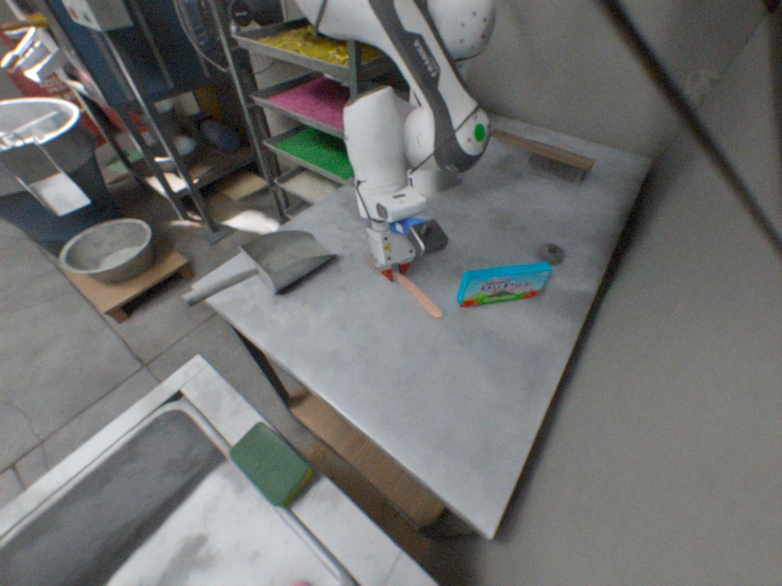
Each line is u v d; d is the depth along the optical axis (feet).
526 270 1.700
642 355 1.042
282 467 1.174
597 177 2.768
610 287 2.020
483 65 3.448
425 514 2.891
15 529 1.126
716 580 0.438
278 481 1.146
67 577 1.409
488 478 1.303
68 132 4.514
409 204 1.494
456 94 1.351
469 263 2.083
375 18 1.188
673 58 2.582
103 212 5.470
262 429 1.257
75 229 5.205
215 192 7.003
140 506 1.574
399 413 1.464
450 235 2.256
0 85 7.275
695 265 1.047
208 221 5.893
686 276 1.064
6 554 1.123
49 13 3.870
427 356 1.650
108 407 4.020
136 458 1.400
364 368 1.603
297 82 4.305
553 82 3.165
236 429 1.349
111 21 3.492
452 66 1.326
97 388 4.173
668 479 0.627
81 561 1.431
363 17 1.199
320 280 1.972
